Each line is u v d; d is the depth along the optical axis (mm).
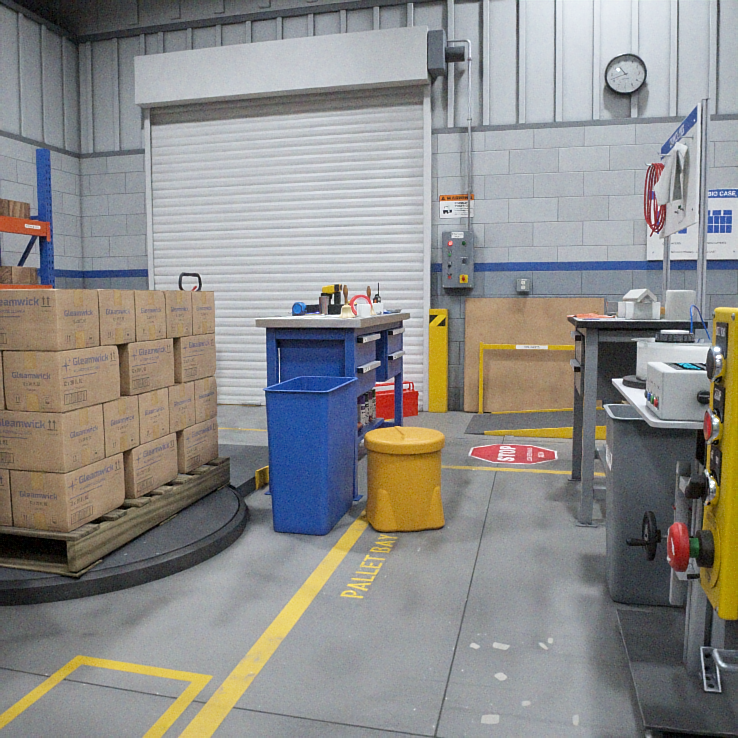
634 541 1666
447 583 2412
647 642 1856
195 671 1837
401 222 6019
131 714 1637
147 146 6477
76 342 2324
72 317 2300
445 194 5941
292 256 6284
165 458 2912
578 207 5690
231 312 6467
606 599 2262
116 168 6672
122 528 2530
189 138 6439
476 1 5746
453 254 5867
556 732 1561
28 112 6075
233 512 2980
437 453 2979
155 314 2814
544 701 1686
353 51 5769
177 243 6542
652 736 1513
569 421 5211
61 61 6481
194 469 3169
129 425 2645
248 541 2844
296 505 2914
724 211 5403
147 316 2755
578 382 3431
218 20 6275
